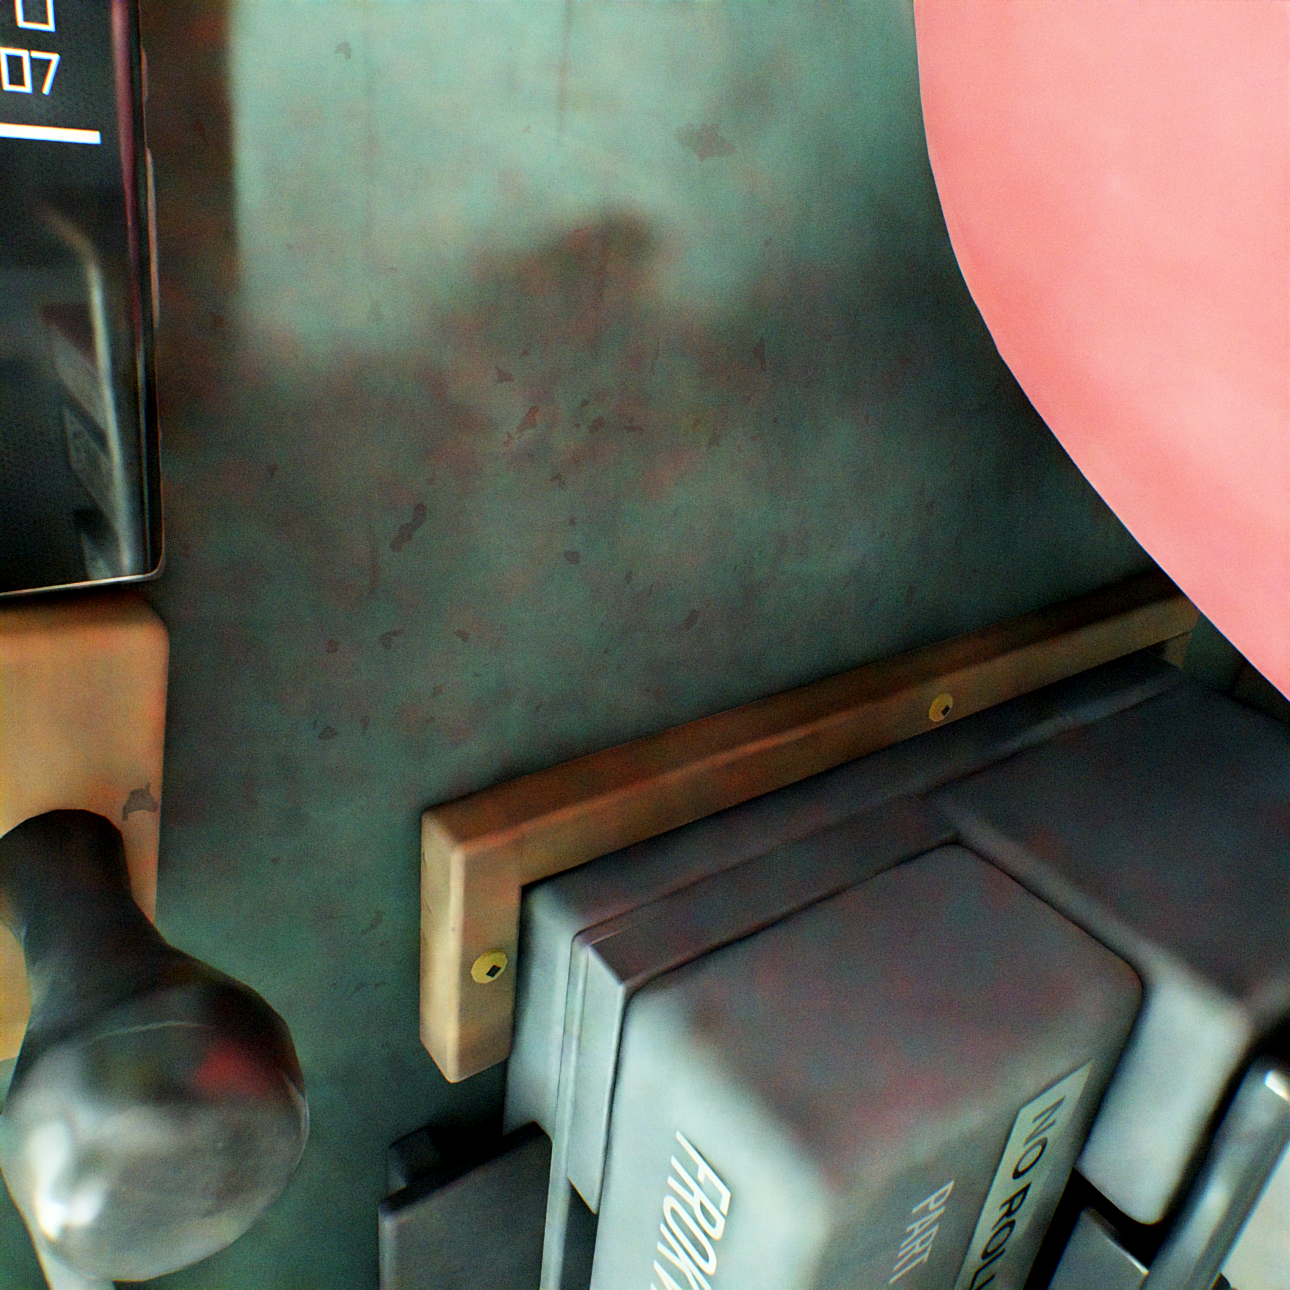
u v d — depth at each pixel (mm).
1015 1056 183
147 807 146
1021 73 127
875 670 253
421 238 153
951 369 229
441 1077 233
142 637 136
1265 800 252
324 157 141
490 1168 216
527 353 170
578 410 180
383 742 186
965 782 248
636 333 180
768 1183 164
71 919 125
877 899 211
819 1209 160
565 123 158
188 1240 105
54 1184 99
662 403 189
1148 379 124
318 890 192
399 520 170
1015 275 147
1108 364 131
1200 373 114
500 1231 226
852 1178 163
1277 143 93
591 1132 208
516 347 169
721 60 168
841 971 194
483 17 145
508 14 146
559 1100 214
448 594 181
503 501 179
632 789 207
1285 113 92
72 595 139
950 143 153
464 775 200
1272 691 379
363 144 143
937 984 194
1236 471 116
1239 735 276
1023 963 200
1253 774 261
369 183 146
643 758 215
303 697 174
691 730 225
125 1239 102
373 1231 242
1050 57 120
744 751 222
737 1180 169
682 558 208
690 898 207
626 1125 194
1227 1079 201
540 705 203
